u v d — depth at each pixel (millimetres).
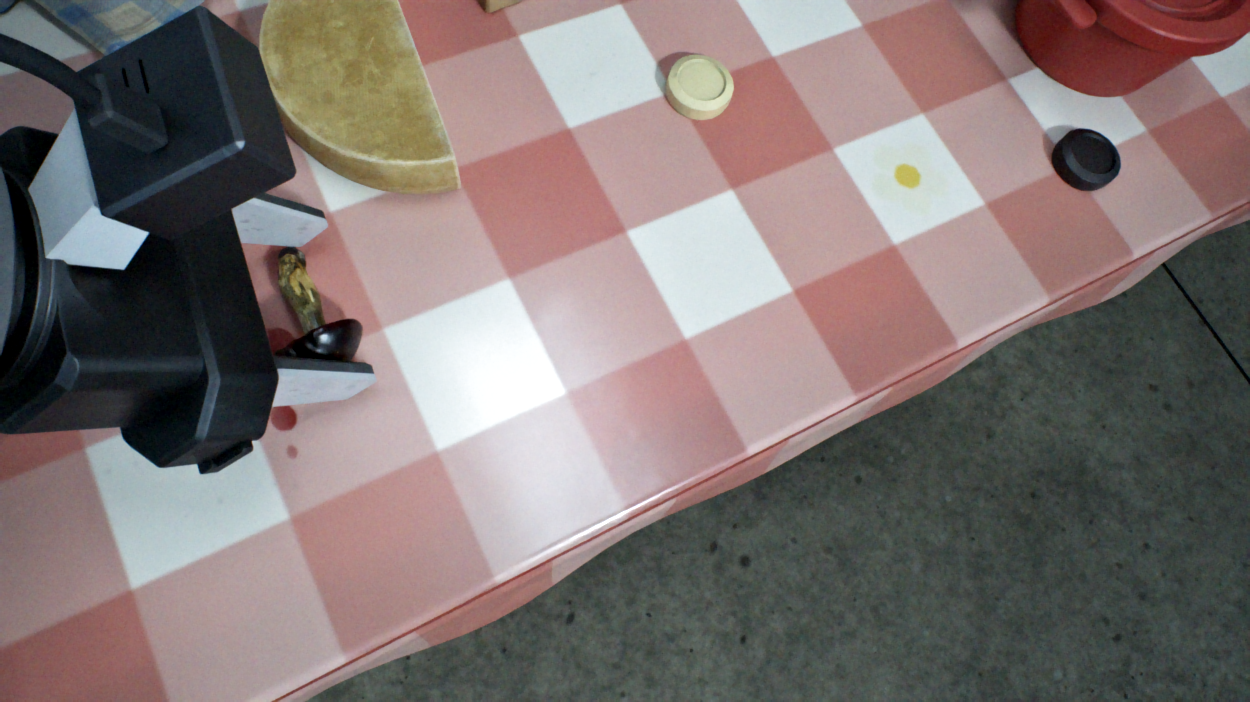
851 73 448
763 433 369
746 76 436
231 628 311
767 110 431
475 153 397
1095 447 1234
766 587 1091
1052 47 451
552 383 363
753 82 436
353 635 317
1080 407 1253
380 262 370
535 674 1013
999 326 409
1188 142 466
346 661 315
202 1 398
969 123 448
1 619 301
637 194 402
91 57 384
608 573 1067
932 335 399
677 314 383
